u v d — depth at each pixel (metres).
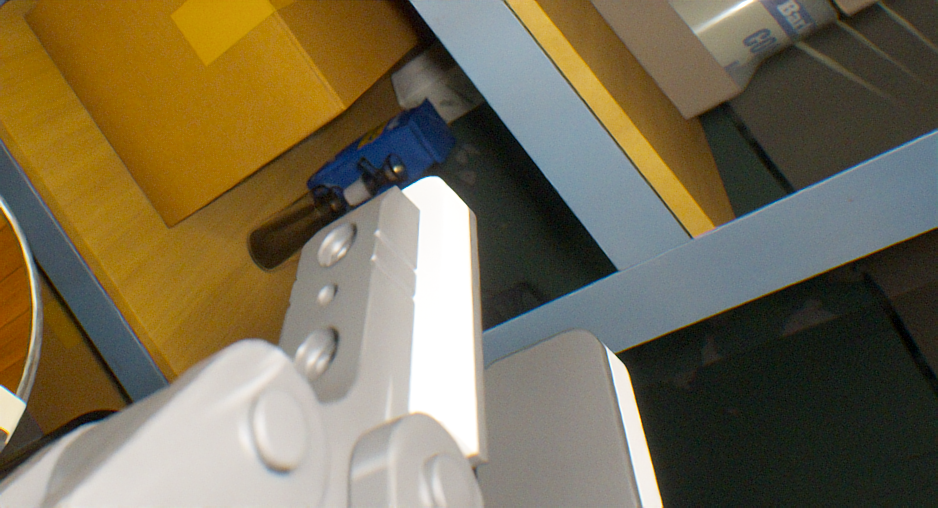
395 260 0.082
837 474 1.348
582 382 0.097
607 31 0.476
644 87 0.446
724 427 1.611
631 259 0.360
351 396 0.064
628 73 0.433
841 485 1.324
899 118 1.557
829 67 1.590
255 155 0.530
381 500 0.054
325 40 0.533
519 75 0.365
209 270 0.585
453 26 0.374
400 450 0.057
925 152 0.301
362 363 0.067
